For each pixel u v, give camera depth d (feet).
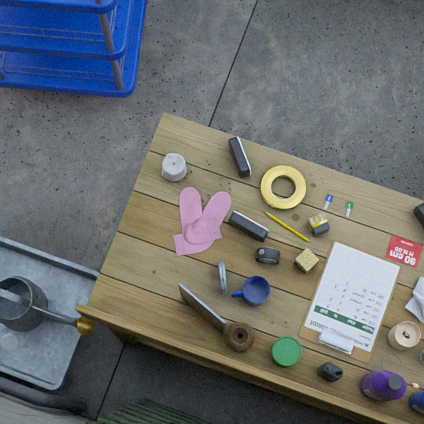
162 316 8.061
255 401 10.474
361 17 11.895
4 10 9.926
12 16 9.905
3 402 6.923
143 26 11.845
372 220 8.322
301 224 8.309
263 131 11.430
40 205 11.141
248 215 8.331
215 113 11.497
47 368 9.727
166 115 8.611
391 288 8.127
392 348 7.987
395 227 8.304
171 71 11.662
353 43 11.786
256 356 7.963
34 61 11.001
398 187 11.224
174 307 8.085
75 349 9.640
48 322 9.870
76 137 11.398
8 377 10.528
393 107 11.530
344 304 8.084
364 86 11.612
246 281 7.903
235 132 11.424
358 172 11.278
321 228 8.126
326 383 7.898
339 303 8.087
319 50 11.755
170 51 11.743
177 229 8.291
